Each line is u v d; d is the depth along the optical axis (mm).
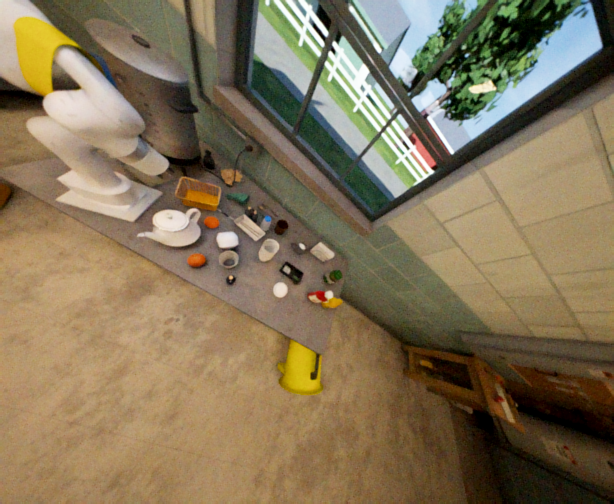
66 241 869
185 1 490
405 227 803
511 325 1040
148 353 869
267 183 966
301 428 1131
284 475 977
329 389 1367
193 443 828
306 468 1052
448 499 1596
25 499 564
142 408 784
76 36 747
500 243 673
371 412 1508
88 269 872
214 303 1146
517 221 588
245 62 649
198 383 931
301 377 969
